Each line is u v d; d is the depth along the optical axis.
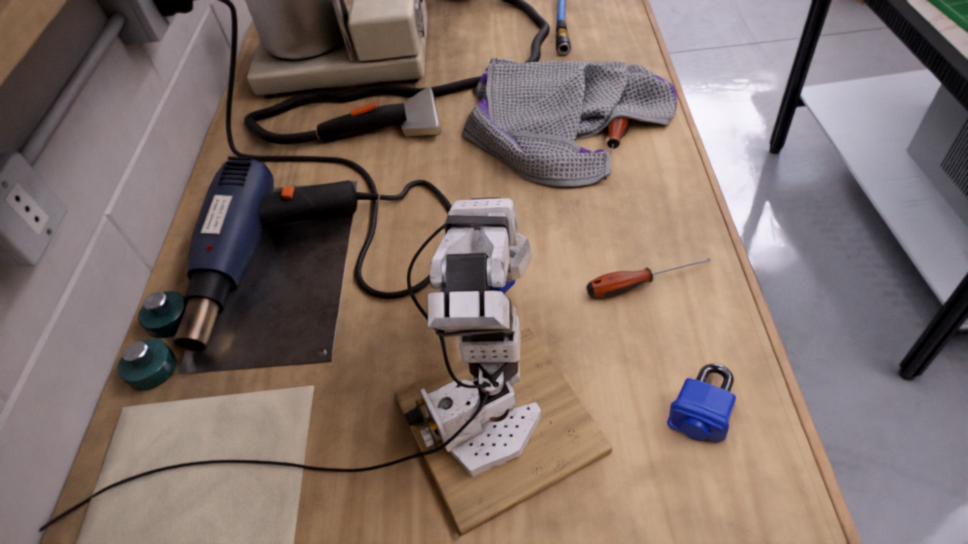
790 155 2.137
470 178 0.890
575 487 0.598
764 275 1.835
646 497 0.586
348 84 1.044
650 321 0.707
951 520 1.377
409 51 1.002
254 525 0.603
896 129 1.830
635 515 0.577
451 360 0.702
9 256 0.573
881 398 1.564
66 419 0.675
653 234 0.788
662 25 2.724
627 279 0.719
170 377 0.727
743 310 0.704
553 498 0.594
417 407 0.573
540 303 0.739
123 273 0.790
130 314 0.796
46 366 0.654
